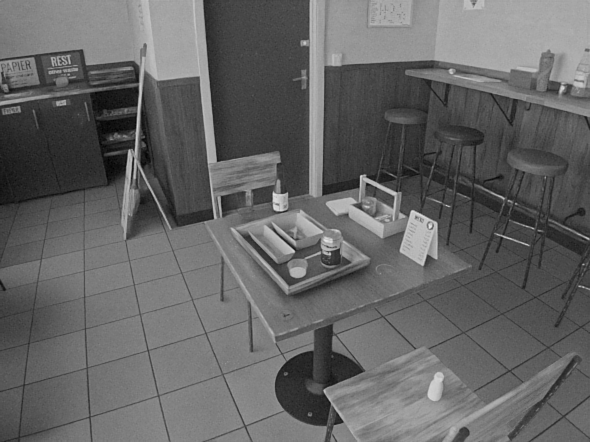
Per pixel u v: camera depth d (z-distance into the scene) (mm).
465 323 2094
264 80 3018
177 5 2482
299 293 1174
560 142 2616
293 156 3393
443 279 1239
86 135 3596
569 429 1488
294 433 1554
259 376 1818
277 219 1475
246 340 2026
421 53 3431
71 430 1543
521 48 2722
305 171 3504
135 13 3177
